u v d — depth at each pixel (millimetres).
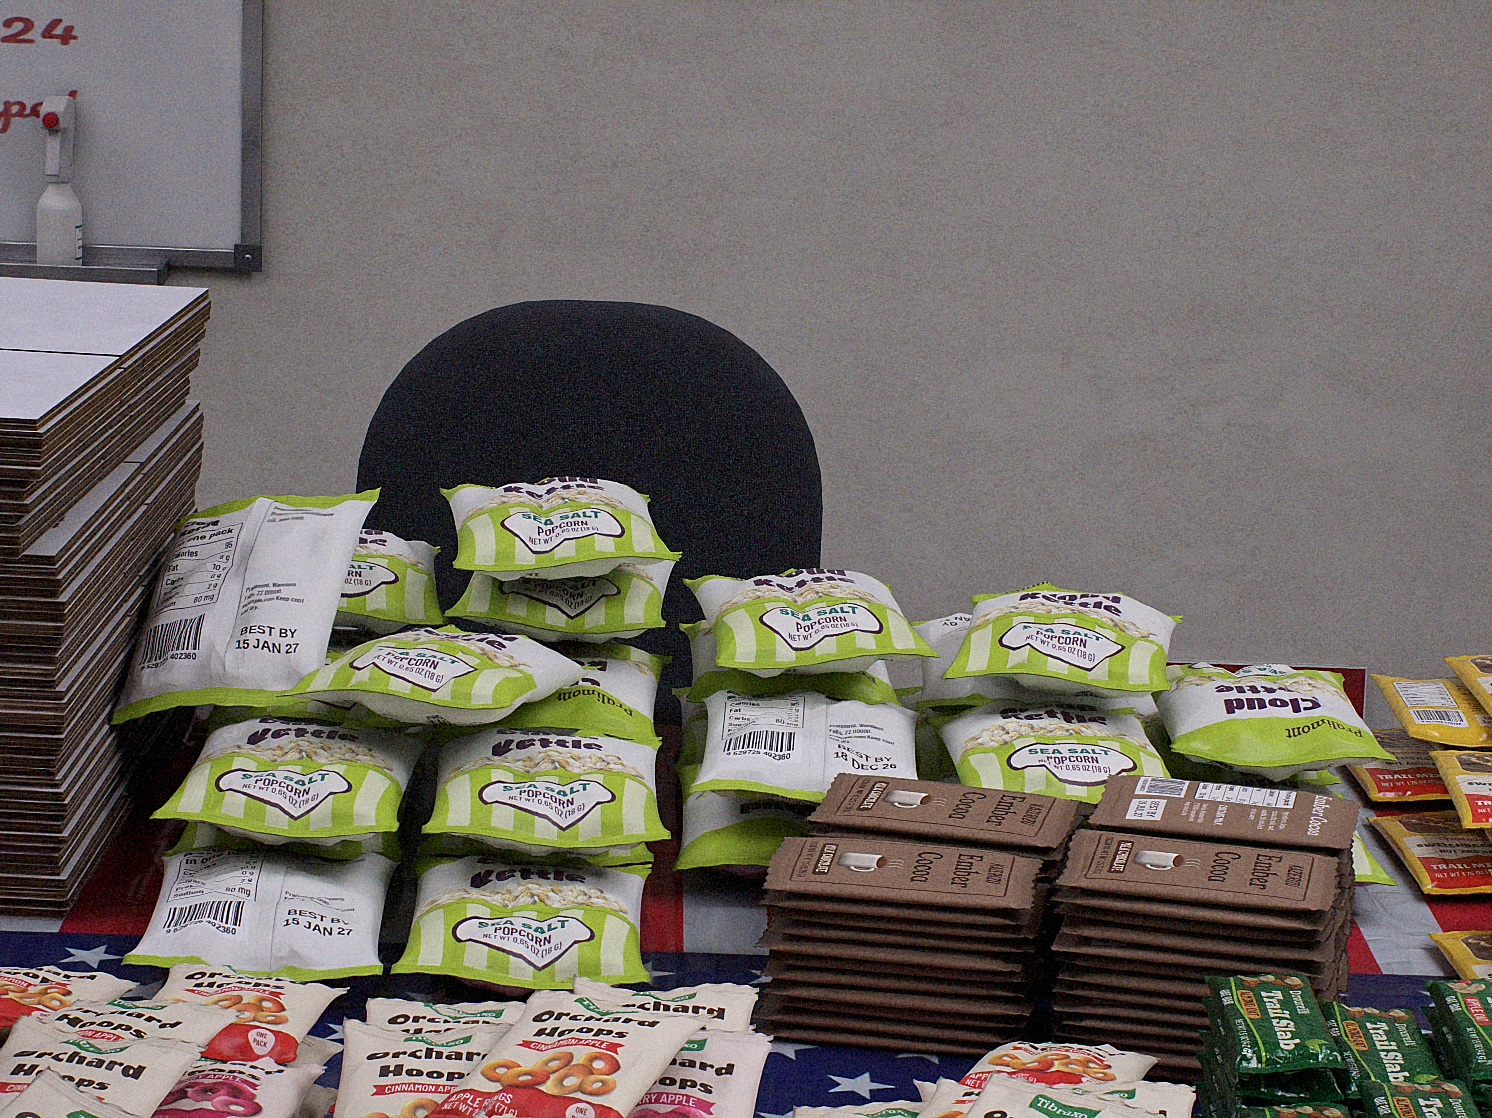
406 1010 1929
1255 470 4209
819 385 4177
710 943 2362
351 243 4130
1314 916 2146
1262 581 4240
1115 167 4124
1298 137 4119
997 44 4089
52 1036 1761
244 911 2247
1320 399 4190
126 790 2533
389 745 2416
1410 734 2673
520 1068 1766
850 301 4155
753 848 2436
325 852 2423
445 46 4080
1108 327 4167
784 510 3255
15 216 4101
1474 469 4213
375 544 2680
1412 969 2366
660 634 3279
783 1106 2112
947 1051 2190
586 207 4125
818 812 2323
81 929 2341
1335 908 2263
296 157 4106
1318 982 2145
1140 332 4169
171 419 2679
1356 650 4261
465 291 4145
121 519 2476
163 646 2484
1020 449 4199
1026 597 2604
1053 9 4081
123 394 2473
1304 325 4170
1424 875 2506
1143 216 4137
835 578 2629
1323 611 4250
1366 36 4093
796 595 2602
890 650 2527
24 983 1952
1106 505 4216
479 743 2424
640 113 4101
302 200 4118
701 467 3243
